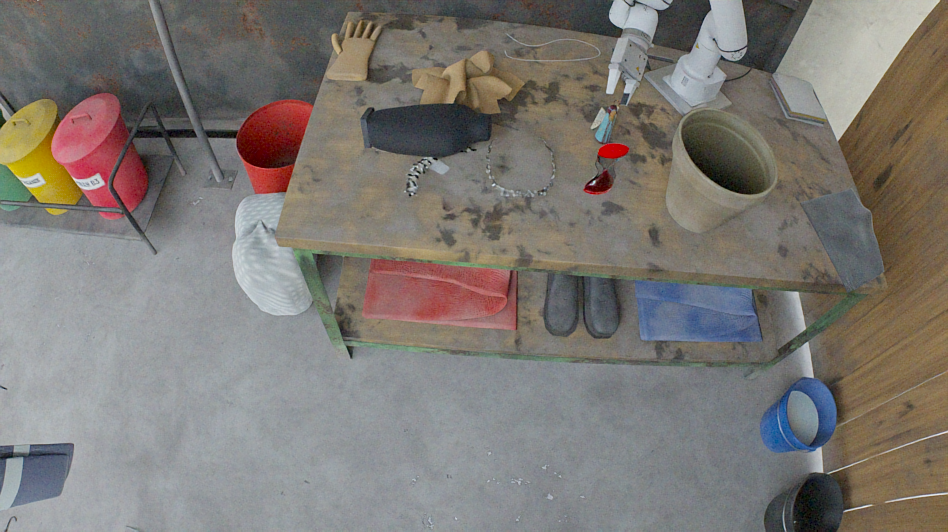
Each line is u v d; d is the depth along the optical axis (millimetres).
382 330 1627
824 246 1198
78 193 1815
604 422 1737
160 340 1720
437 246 1096
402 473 1598
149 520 1379
